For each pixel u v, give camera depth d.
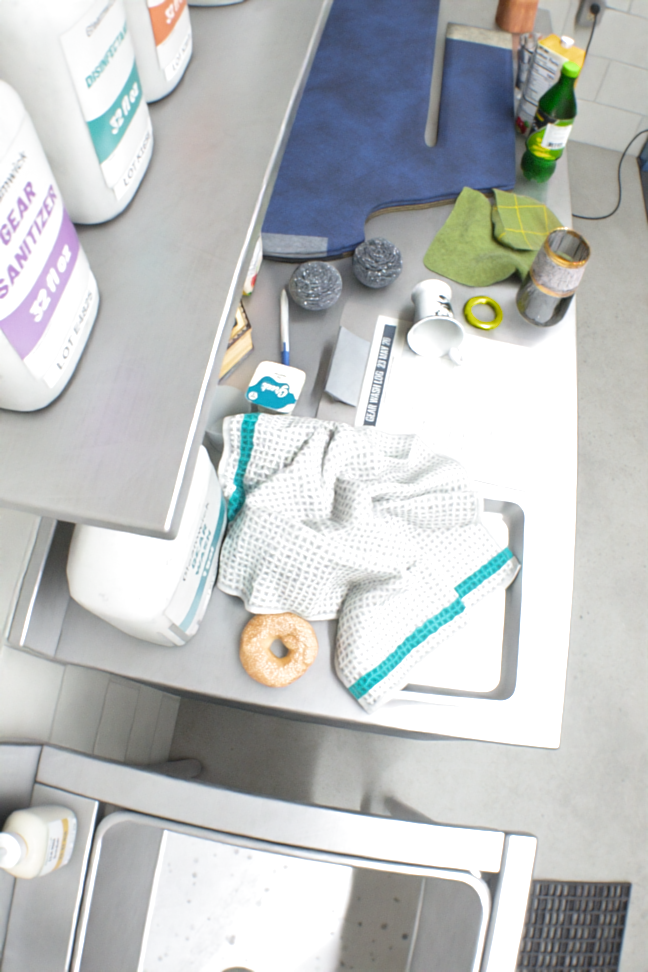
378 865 0.669
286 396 0.816
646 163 2.229
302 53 0.485
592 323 2.006
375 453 0.766
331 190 0.973
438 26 1.204
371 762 1.547
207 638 0.762
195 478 0.624
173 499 0.345
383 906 0.919
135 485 0.347
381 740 1.566
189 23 0.459
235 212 0.416
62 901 0.647
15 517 0.653
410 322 0.914
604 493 1.796
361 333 0.907
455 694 0.728
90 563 0.571
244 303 0.931
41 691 0.769
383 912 0.916
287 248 0.934
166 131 0.449
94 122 0.342
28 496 0.345
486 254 0.951
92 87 0.324
